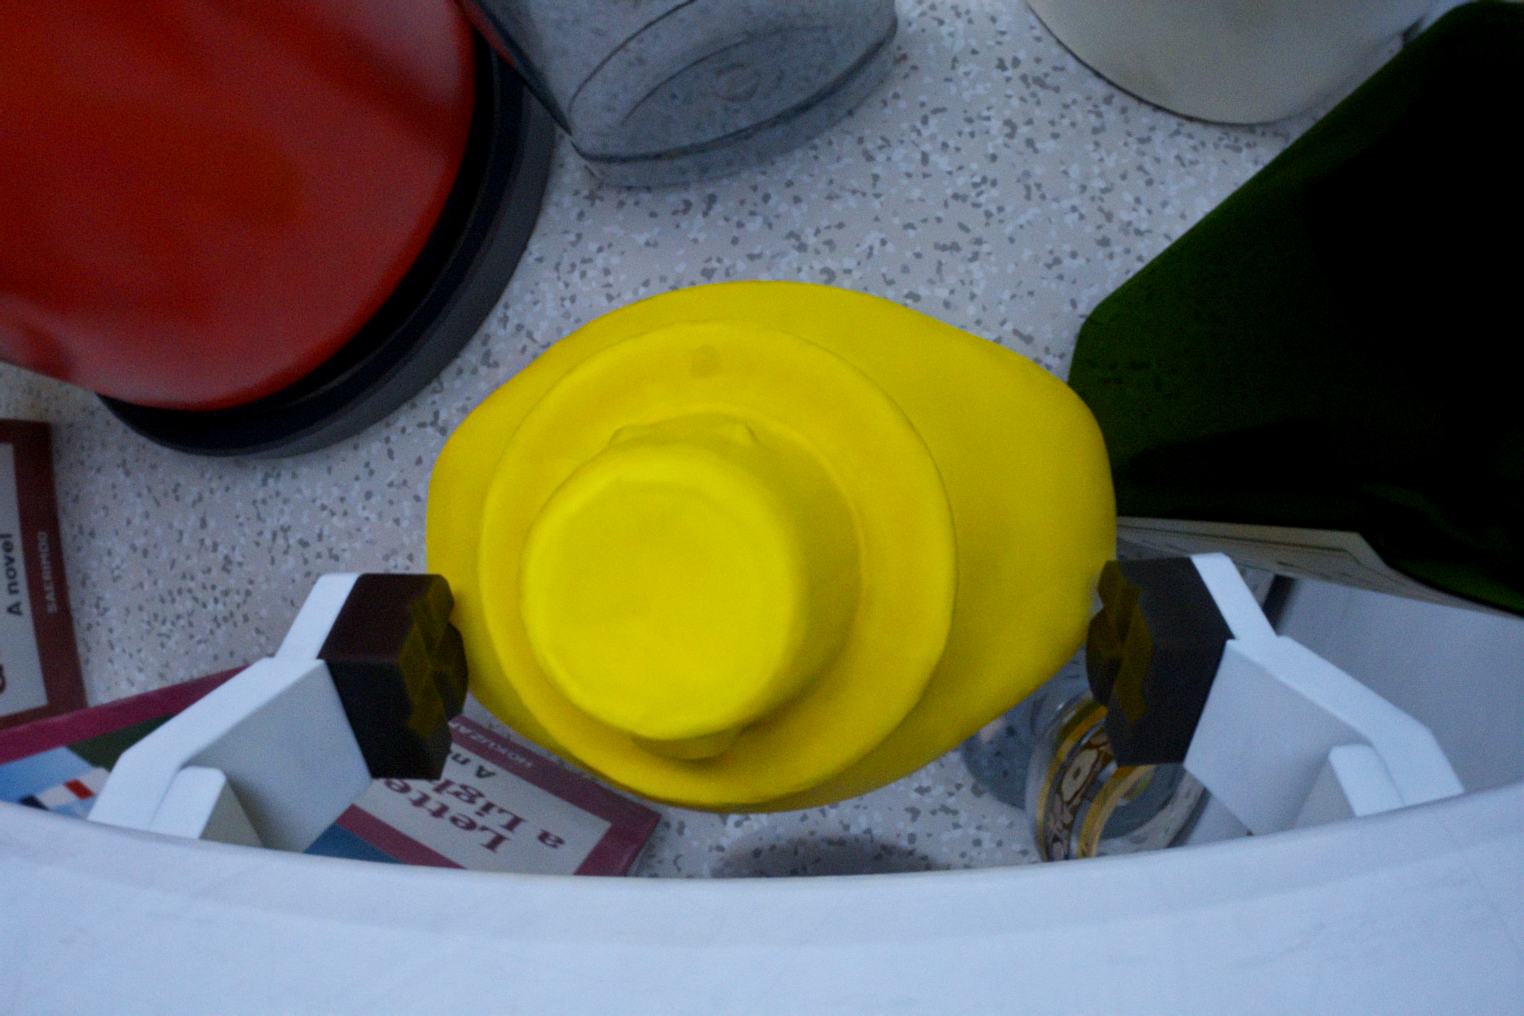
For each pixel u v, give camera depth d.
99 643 0.278
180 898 0.054
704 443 0.061
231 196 0.158
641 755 0.079
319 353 0.224
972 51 0.238
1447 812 0.055
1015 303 0.239
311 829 0.093
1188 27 0.183
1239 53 0.183
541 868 0.195
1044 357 0.239
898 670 0.076
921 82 0.240
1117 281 0.236
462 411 0.258
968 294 0.241
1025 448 0.099
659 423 0.071
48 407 0.280
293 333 0.207
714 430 0.066
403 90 0.189
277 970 0.051
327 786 0.094
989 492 0.095
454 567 0.109
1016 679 0.101
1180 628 0.089
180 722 0.081
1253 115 0.218
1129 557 0.237
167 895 0.055
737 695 0.057
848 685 0.077
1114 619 0.099
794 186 0.246
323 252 0.193
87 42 0.107
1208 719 0.091
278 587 0.267
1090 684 0.107
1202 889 0.053
